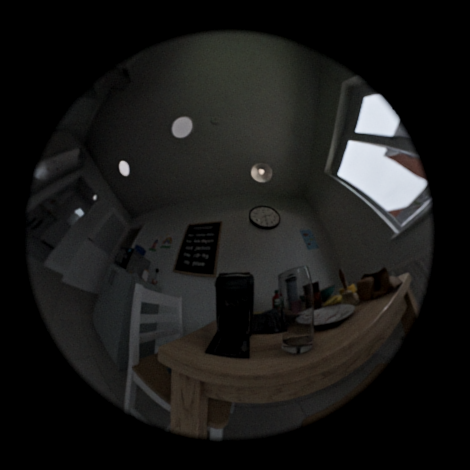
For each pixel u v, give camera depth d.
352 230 0.449
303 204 1.330
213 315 0.610
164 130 0.626
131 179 1.144
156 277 0.862
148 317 0.234
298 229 1.026
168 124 0.566
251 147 0.966
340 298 0.173
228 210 1.400
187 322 0.560
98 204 0.831
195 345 0.101
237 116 0.587
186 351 0.073
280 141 0.796
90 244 0.560
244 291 0.215
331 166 0.585
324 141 0.434
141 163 0.955
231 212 1.362
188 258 0.972
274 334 0.153
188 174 1.339
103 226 0.885
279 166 1.134
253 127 0.702
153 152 0.870
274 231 1.063
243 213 1.318
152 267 0.951
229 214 1.341
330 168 0.614
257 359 0.063
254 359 0.065
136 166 0.963
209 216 1.375
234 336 0.137
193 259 0.959
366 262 0.254
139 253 0.778
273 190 1.514
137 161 0.892
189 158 1.106
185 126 0.645
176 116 0.497
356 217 0.383
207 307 0.659
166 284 0.808
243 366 0.051
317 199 1.028
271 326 0.186
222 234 1.137
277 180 1.344
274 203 1.395
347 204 0.477
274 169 1.197
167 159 1.046
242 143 0.929
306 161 0.916
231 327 0.179
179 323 0.400
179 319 0.420
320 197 0.944
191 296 0.729
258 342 0.124
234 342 0.114
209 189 1.598
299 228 1.033
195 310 0.641
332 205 0.728
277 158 1.033
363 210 0.287
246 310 0.204
